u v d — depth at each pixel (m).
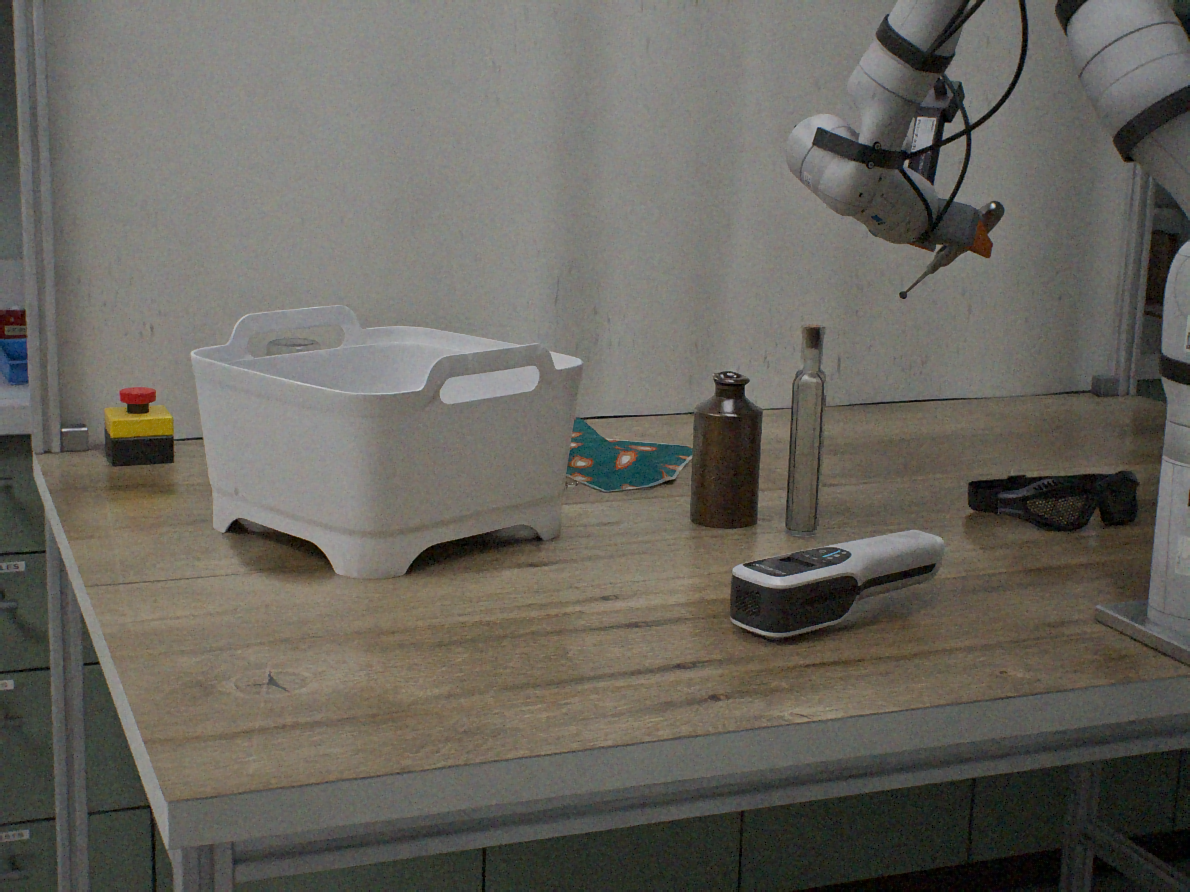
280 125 2.111
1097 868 3.028
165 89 2.055
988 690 1.376
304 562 1.656
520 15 2.184
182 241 2.099
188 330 2.124
